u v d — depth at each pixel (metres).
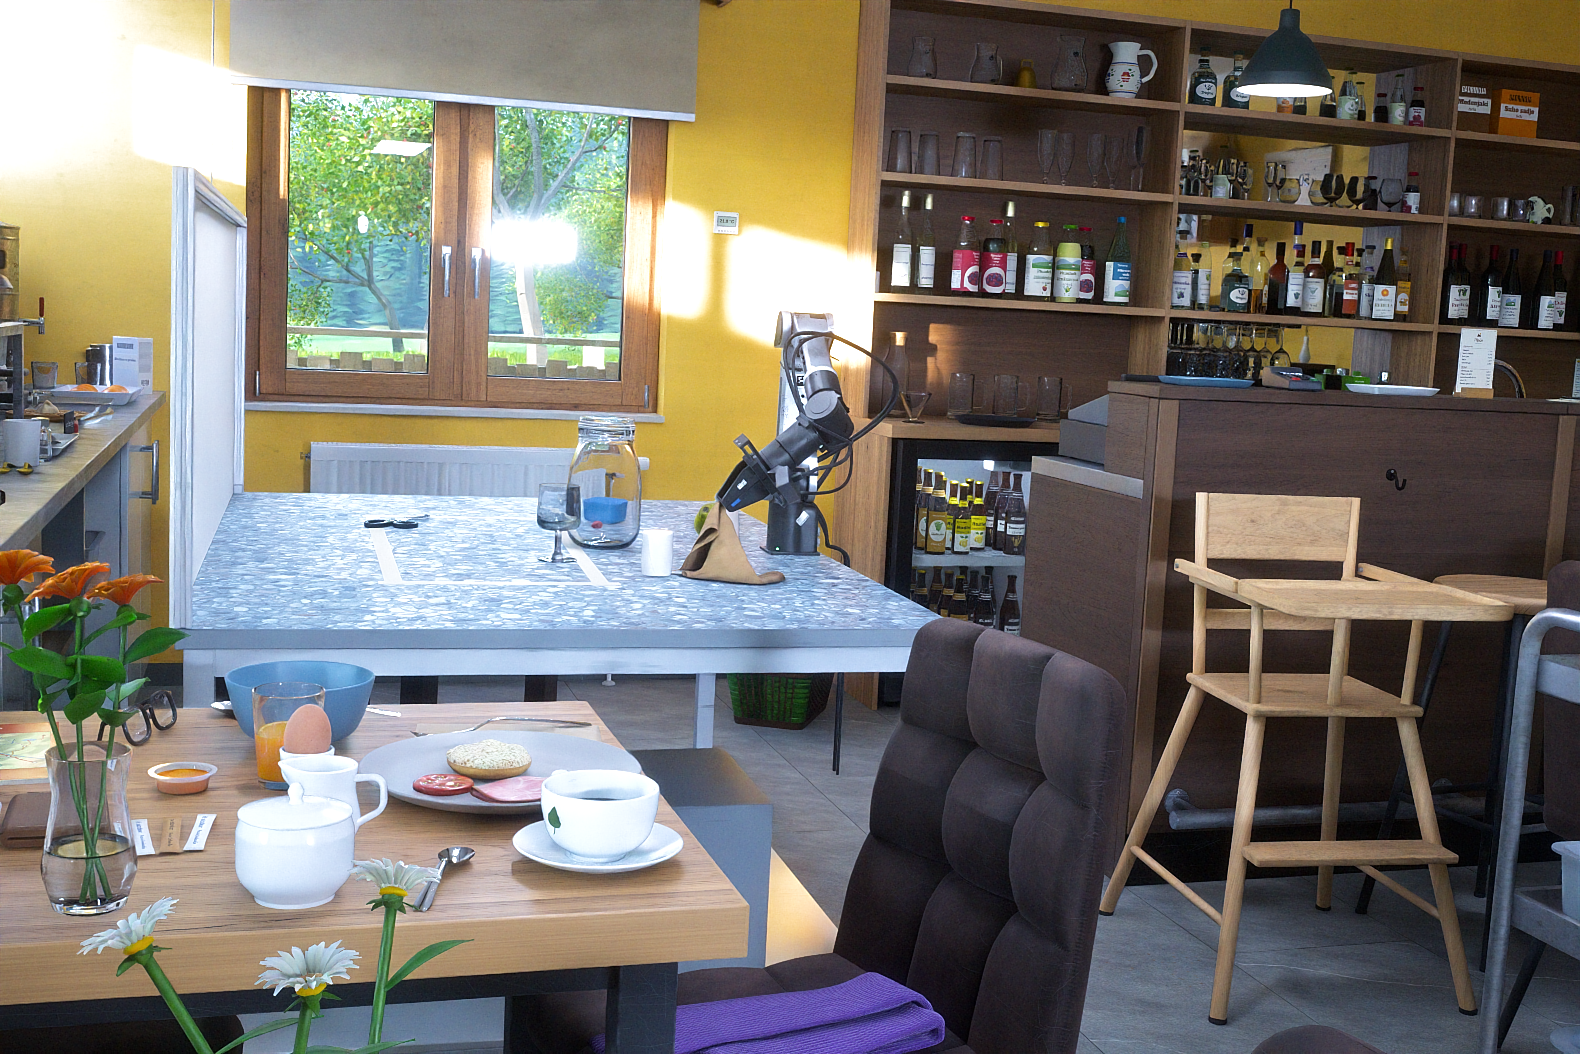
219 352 2.981
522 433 5.452
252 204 5.221
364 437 5.312
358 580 2.549
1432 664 3.596
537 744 1.775
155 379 5.113
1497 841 3.393
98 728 1.812
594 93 5.316
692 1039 1.704
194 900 1.321
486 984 1.383
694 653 2.316
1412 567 3.912
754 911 2.574
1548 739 2.919
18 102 4.906
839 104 5.610
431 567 2.706
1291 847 3.125
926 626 1.987
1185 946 3.449
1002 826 1.817
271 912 1.305
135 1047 1.696
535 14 5.235
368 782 1.583
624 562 2.862
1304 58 3.937
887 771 2.008
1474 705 4.014
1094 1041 2.966
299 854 1.295
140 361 4.863
